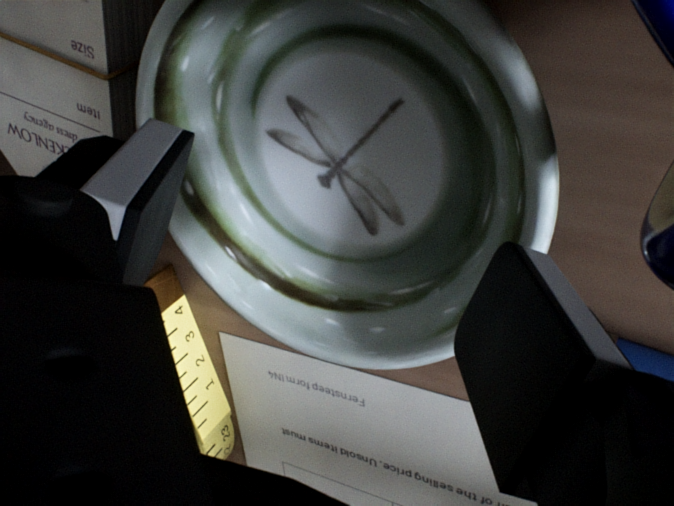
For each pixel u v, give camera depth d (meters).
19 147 0.199
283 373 0.222
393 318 0.164
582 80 0.134
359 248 0.167
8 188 0.064
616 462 0.065
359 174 0.157
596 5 0.126
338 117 0.153
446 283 0.155
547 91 0.138
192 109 0.164
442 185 0.149
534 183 0.124
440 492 0.213
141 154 0.087
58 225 0.062
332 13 0.141
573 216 0.148
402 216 0.157
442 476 0.209
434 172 0.148
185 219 0.172
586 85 0.134
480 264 0.147
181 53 0.153
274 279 0.176
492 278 0.113
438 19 0.127
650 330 0.153
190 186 0.172
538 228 0.127
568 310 0.092
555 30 0.131
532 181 0.124
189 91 0.161
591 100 0.135
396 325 0.162
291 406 0.228
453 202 0.149
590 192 0.144
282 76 0.155
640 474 0.058
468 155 0.142
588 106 0.135
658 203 0.091
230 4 0.144
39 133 0.192
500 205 0.140
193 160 0.170
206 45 0.153
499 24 0.116
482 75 0.129
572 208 0.147
